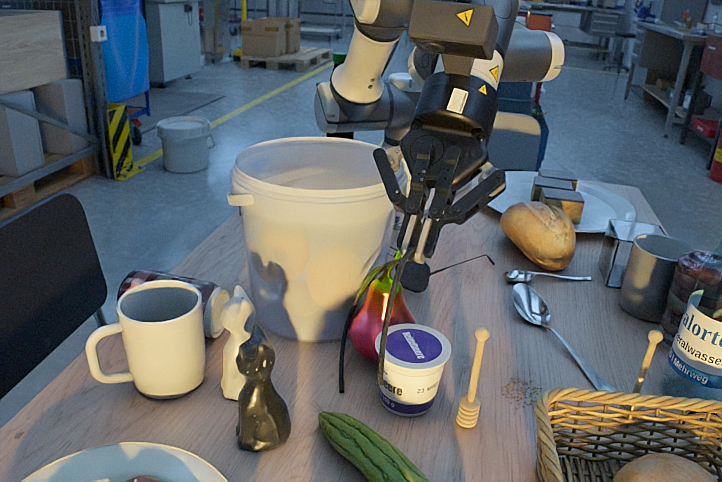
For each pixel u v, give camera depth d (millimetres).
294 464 480
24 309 775
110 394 542
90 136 2957
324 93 954
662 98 5379
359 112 952
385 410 547
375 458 445
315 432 516
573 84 6936
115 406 528
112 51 3089
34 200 2750
